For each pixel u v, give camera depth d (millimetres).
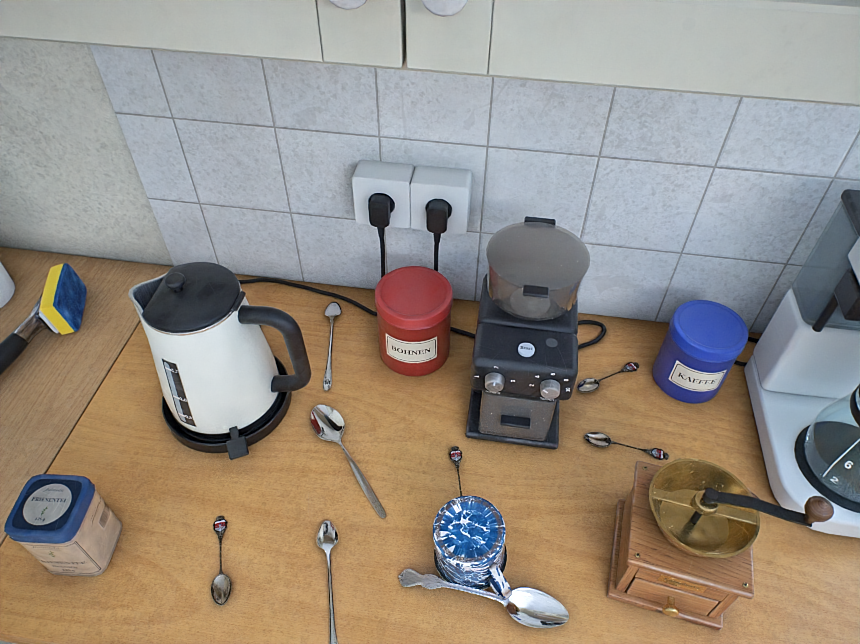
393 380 986
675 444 914
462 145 885
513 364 783
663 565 687
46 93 934
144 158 984
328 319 1071
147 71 875
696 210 905
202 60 851
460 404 957
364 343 1036
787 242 921
